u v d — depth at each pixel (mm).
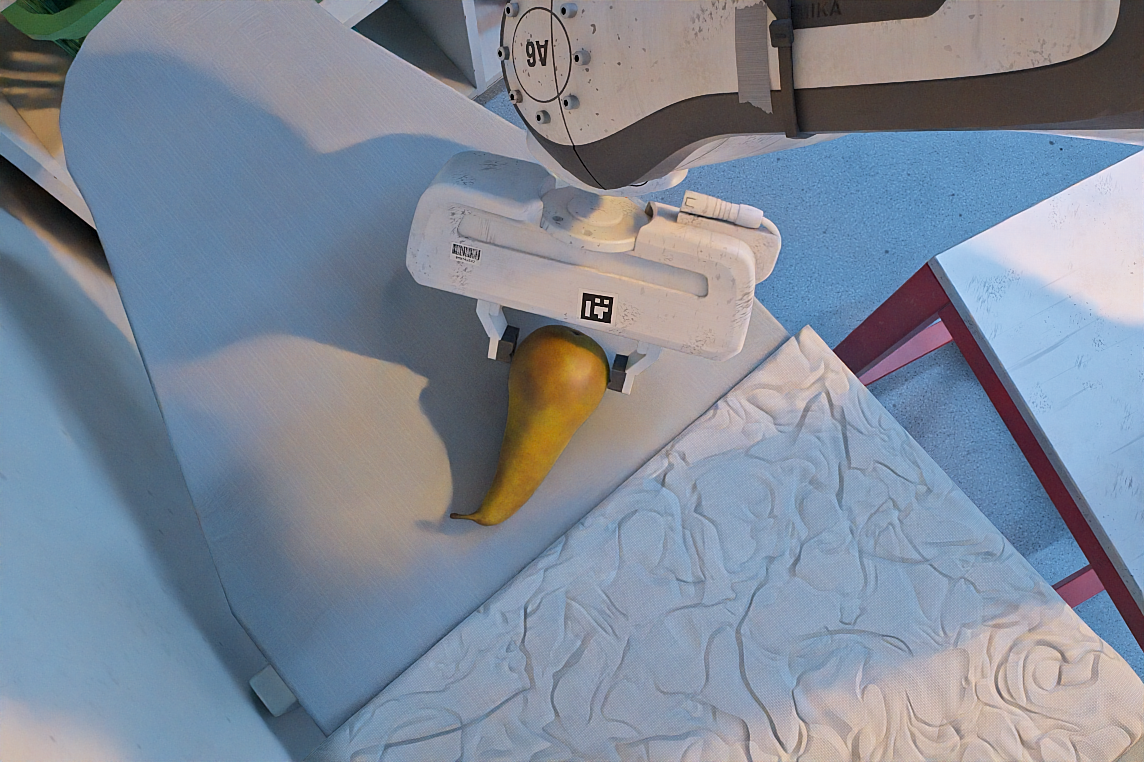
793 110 288
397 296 648
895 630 602
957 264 775
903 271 1604
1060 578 1499
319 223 659
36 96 1145
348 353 640
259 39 688
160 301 646
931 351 1442
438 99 679
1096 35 233
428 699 591
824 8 274
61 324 905
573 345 582
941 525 615
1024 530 1514
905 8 258
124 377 975
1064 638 599
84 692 445
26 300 857
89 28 928
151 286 648
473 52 1440
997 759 586
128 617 551
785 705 592
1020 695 594
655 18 310
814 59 280
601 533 613
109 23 690
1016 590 606
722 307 542
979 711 592
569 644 599
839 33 273
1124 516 733
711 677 595
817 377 634
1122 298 770
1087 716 592
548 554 610
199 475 621
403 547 613
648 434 630
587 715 590
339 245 656
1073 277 773
